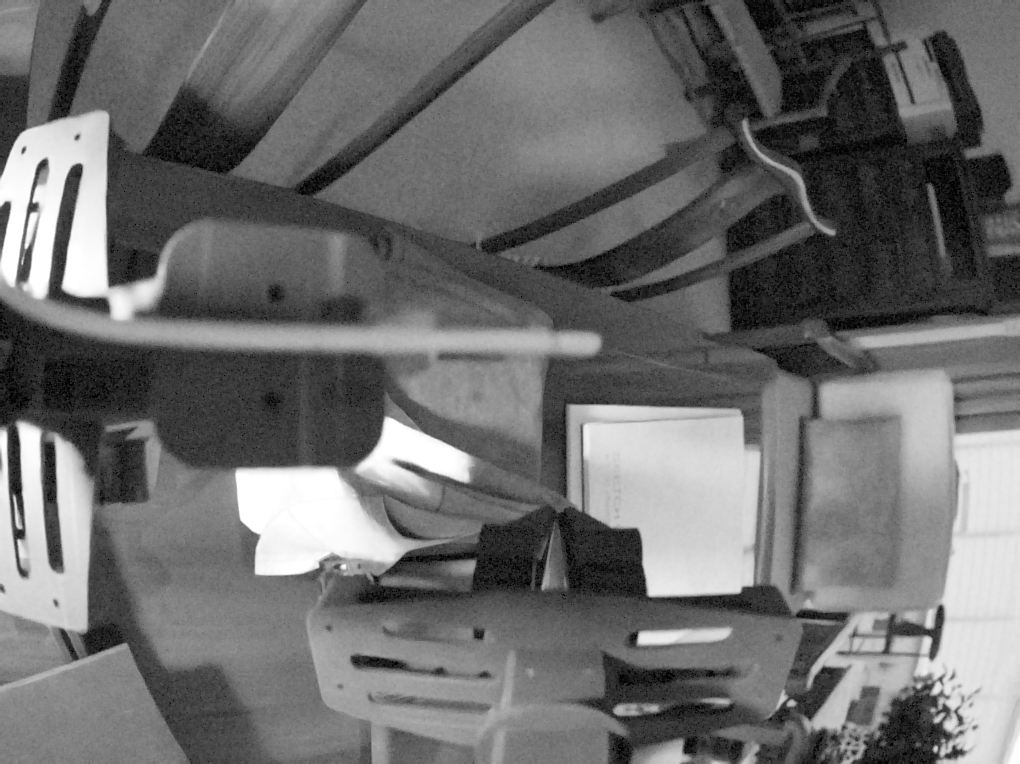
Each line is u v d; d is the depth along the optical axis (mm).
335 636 168
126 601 323
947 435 1414
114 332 92
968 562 4621
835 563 1454
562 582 630
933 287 1705
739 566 911
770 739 990
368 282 121
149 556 341
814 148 2069
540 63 1565
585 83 1714
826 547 1469
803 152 2113
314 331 106
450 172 1300
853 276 1948
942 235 1858
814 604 1619
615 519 664
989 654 4141
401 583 457
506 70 1460
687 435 793
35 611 124
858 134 1926
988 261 1533
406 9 1229
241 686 373
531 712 129
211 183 390
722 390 936
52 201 134
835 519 1466
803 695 1310
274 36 393
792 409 1557
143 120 811
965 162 1583
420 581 472
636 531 203
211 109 446
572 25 1705
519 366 548
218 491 384
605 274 910
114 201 335
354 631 167
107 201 137
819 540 1481
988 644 4191
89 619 128
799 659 1300
